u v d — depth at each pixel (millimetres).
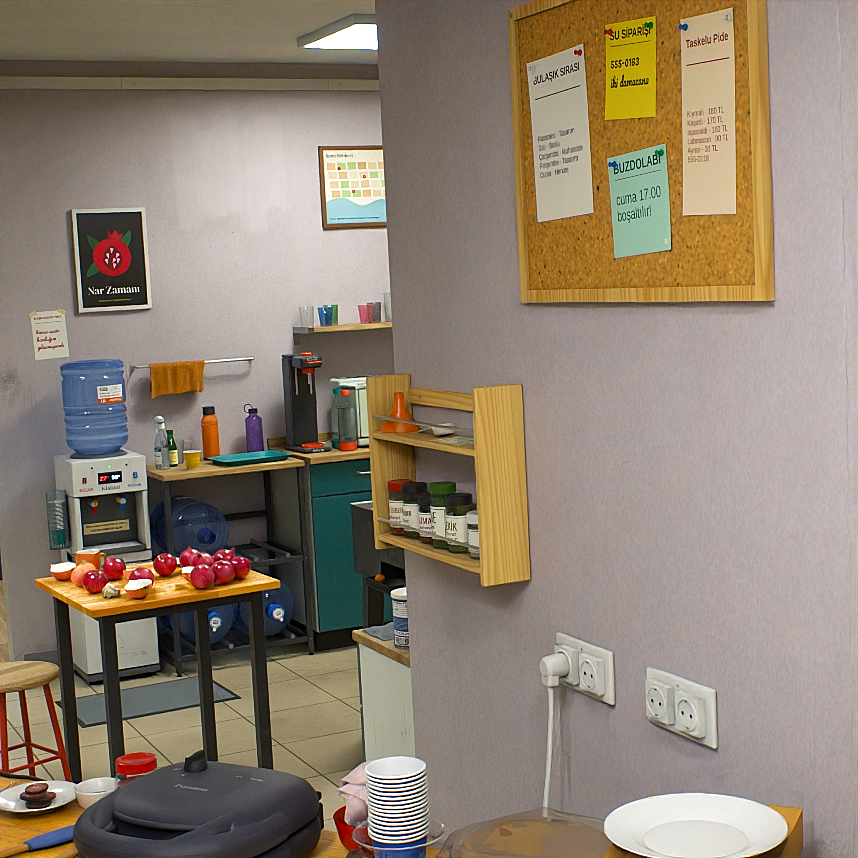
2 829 2239
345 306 7274
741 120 1839
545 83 2240
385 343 7381
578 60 2152
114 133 6720
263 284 7081
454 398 2607
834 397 1748
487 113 2429
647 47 1999
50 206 6618
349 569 6800
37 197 6591
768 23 1792
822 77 1717
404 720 3174
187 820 1945
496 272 2450
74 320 6701
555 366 2310
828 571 1786
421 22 2610
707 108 1896
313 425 6959
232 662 6720
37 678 4827
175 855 1875
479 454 2377
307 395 6935
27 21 5595
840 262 1719
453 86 2526
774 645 1891
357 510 5434
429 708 2841
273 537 7136
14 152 6533
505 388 2390
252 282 7057
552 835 1883
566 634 2355
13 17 5498
